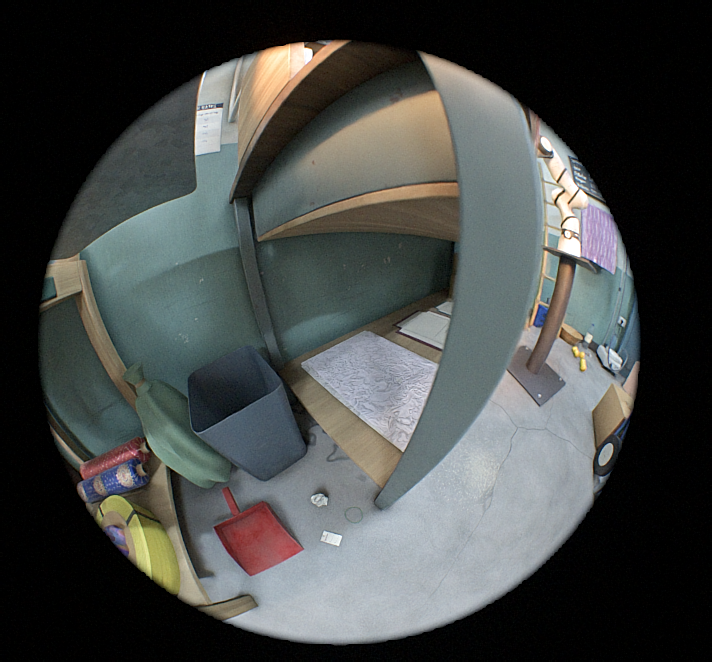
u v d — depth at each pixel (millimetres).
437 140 54
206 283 431
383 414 450
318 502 381
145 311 319
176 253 331
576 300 697
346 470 498
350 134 92
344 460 531
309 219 200
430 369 577
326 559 241
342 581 175
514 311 52
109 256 169
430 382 525
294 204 210
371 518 349
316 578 183
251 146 142
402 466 177
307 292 676
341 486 450
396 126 64
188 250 353
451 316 81
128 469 168
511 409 546
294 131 123
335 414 481
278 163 191
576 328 766
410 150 72
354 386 551
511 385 659
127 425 312
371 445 389
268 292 578
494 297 58
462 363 83
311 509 384
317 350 764
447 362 92
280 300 619
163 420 259
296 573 193
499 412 558
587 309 577
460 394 90
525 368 713
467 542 196
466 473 399
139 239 228
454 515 292
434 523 291
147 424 226
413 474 164
